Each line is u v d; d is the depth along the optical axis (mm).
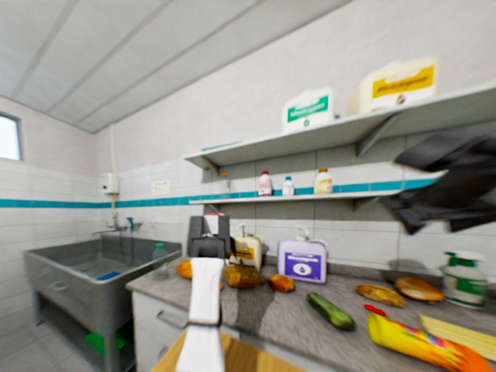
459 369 265
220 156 783
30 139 1273
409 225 294
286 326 394
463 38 517
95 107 1264
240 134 907
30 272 1137
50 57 854
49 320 1136
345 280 645
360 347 331
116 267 1473
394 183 612
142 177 1343
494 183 188
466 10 511
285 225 815
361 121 486
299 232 669
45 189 1352
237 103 903
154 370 296
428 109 431
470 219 235
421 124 508
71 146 1526
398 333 311
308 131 544
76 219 1563
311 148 695
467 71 518
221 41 784
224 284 623
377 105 492
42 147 1338
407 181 594
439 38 541
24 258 1194
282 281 567
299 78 748
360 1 629
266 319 420
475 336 350
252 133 874
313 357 321
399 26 583
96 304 658
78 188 1576
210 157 795
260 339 374
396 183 609
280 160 805
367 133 564
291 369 295
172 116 1146
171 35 754
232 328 409
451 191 222
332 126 513
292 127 613
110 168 1590
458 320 407
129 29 727
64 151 1477
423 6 553
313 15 683
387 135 581
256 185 874
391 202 301
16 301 1207
